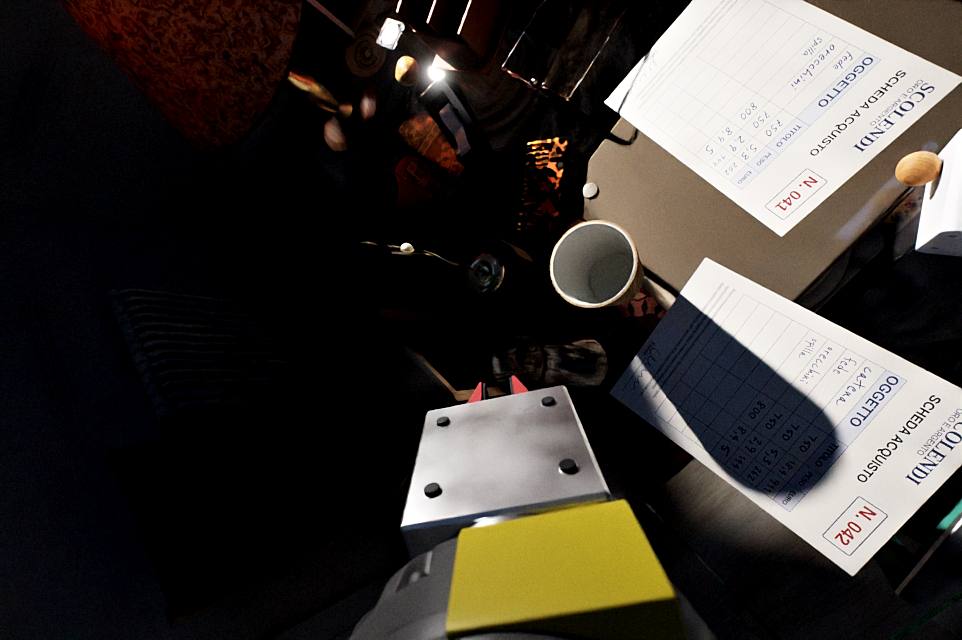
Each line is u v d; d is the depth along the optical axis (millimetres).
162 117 1935
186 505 1020
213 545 976
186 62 606
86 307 1604
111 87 1765
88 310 1598
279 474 1210
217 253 2427
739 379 545
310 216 2174
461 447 189
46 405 1249
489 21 750
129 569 1064
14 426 1159
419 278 1787
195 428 1478
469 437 194
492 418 205
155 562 915
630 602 79
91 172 1904
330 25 920
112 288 1753
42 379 1300
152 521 963
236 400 1500
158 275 1984
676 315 587
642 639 78
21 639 870
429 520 151
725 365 554
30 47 1560
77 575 997
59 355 1393
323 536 1128
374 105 892
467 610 86
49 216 1863
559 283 570
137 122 1891
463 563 99
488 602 86
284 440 1667
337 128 930
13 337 1349
